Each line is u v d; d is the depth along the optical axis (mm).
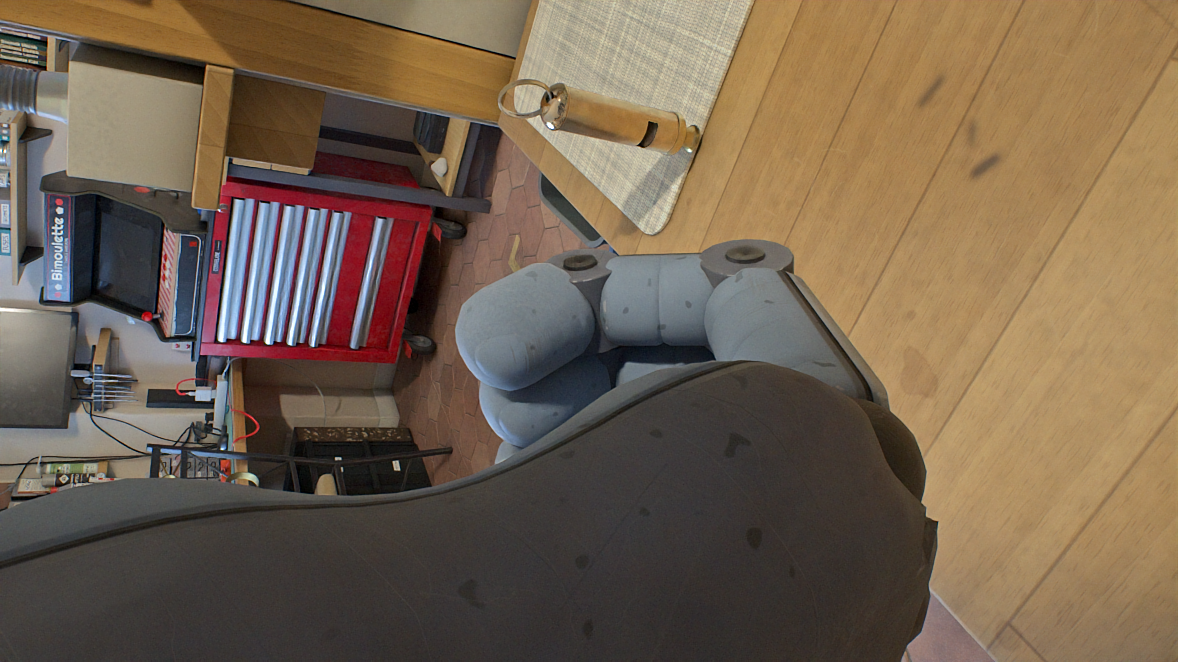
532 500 53
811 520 55
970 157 202
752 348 82
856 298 232
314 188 2581
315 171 2722
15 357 2735
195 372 3211
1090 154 174
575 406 108
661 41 336
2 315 2731
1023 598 180
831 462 58
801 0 263
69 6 387
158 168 460
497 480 56
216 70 431
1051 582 174
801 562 54
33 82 431
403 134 3030
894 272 221
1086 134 175
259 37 431
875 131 230
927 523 65
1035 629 176
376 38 456
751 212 278
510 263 2481
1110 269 168
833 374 73
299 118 502
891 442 65
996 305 192
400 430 3268
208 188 463
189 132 455
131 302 2649
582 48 403
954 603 195
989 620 187
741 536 53
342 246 2703
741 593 52
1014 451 185
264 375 3349
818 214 249
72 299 2574
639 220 340
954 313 202
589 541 51
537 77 451
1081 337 173
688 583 51
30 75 432
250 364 3295
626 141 291
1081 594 168
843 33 245
